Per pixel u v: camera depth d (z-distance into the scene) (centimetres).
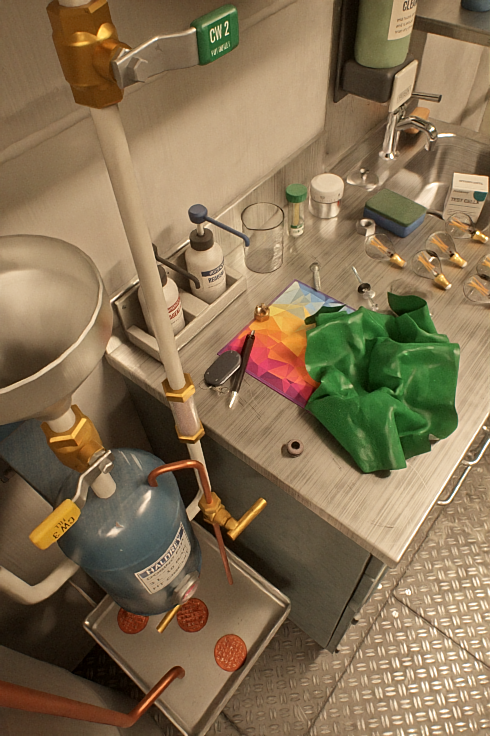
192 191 78.3
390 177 111.9
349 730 122.6
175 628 96.4
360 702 125.8
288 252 91.7
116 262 72.9
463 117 162.7
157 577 57.0
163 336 45.2
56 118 55.2
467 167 123.4
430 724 122.5
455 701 125.0
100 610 96.7
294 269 89.0
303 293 85.2
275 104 84.0
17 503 81.8
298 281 86.9
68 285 36.2
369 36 85.2
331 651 122.7
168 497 53.2
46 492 66.2
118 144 31.1
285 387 74.0
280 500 74.3
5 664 51.0
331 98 96.0
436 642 132.8
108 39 26.3
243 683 129.4
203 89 69.9
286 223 96.6
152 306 42.2
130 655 94.0
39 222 59.8
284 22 76.1
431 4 97.4
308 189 102.7
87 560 50.3
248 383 75.0
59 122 55.4
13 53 48.6
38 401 28.4
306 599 103.7
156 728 101.4
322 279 87.2
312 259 90.3
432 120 124.8
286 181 95.6
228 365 75.0
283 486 66.7
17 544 87.2
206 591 100.0
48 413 35.2
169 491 53.7
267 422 70.9
